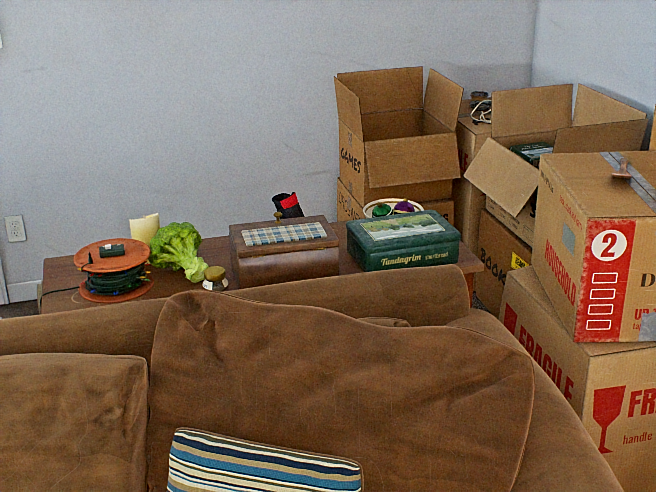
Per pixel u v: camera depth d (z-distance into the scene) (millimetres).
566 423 1767
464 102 3763
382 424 1645
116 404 1683
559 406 1806
